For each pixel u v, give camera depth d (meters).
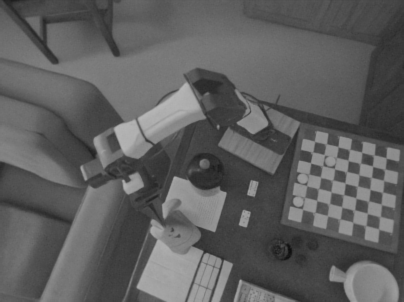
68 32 1.974
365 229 0.863
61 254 0.968
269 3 1.743
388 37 1.557
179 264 0.864
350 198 0.890
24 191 1.208
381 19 1.617
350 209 0.881
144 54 1.902
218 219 0.898
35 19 2.015
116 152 0.561
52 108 0.838
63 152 0.878
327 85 1.791
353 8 1.605
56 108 0.837
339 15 1.675
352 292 0.769
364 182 0.903
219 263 0.861
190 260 0.866
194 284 0.847
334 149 0.937
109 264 1.007
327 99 1.764
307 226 0.871
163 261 0.868
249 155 0.935
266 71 1.834
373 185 0.899
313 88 1.788
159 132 0.556
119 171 0.599
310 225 0.872
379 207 0.880
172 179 0.939
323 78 1.806
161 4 2.013
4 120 0.790
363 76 1.800
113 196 1.004
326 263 0.851
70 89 0.853
